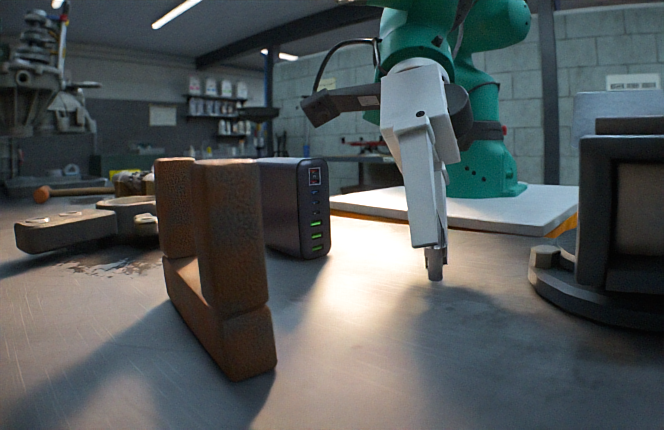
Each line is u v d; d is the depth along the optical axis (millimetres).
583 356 156
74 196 670
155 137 4740
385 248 368
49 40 796
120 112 4259
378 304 233
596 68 2490
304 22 3944
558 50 2626
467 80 656
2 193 728
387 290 257
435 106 318
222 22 3856
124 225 349
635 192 172
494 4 612
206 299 145
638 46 2317
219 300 136
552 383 138
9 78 561
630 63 2358
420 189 273
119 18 3222
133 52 4368
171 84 4936
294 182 318
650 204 169
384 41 412
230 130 5909
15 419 81
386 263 320
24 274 223
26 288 198
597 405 119
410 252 353
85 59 3774
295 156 4123
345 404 131
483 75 667
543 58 2681
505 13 604
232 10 3530
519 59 2789
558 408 121
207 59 5063
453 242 385
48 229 259
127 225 351
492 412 124
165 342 166
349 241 397
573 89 2590
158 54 4711
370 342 184
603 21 2432
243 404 126
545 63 2676
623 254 183
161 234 211
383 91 354
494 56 2893
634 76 2348
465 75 659
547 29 2647
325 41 5006
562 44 2606
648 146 152
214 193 135
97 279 240
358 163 3606
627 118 169
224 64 5672
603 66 2462
